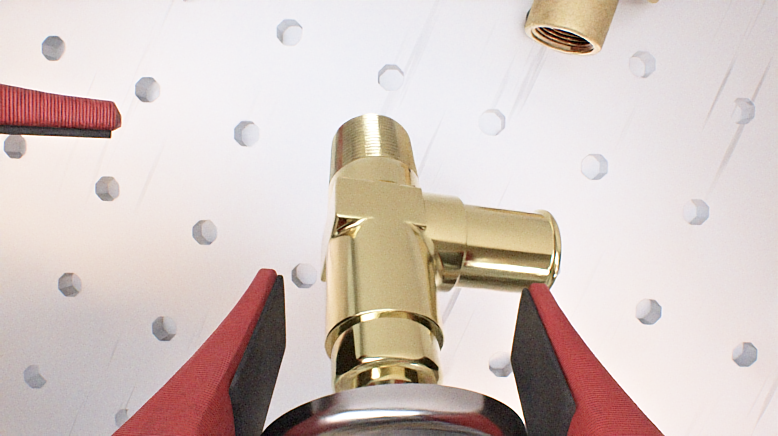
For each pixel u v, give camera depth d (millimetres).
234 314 86
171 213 273
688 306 268
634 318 269
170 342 277
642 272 267
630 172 265
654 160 264
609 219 266
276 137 270
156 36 269
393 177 122
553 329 87
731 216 264
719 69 261
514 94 265
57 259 277
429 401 74
